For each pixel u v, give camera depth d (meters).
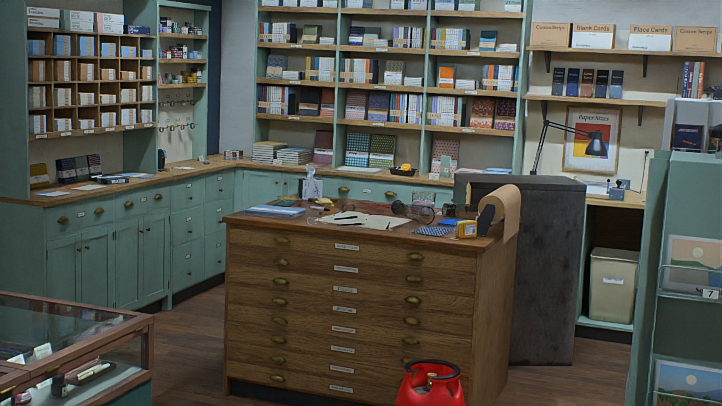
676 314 1.434
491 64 6.289
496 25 6.240
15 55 4.625
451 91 6.182
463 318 4.044
